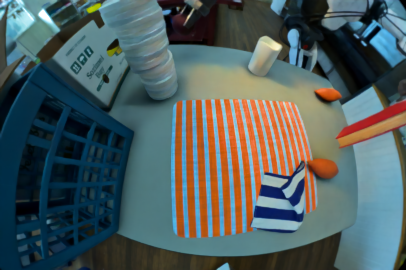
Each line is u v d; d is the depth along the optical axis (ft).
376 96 1.572
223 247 0.670
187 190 0.825
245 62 1.303
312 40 1.208
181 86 1.152
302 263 1.902
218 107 1.057
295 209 0.663
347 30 2.057
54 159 0.289
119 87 1.149
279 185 0.803
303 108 1.084
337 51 3.084
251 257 2.247
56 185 0.284
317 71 4.959
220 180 0.849
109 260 2.048
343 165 0.839
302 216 0.617
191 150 0.927
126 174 0.861
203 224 0.736
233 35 5.665
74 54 0.498
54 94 0.265
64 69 0.462
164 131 0.988
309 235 0.632
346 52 2.580
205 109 1.050
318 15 0.744
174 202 0.793
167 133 0.982
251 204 0.780
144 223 0.732
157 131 0.988
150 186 0.836
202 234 0.708
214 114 1.033
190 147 0.935
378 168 1.437
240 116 1.027
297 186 0.755
